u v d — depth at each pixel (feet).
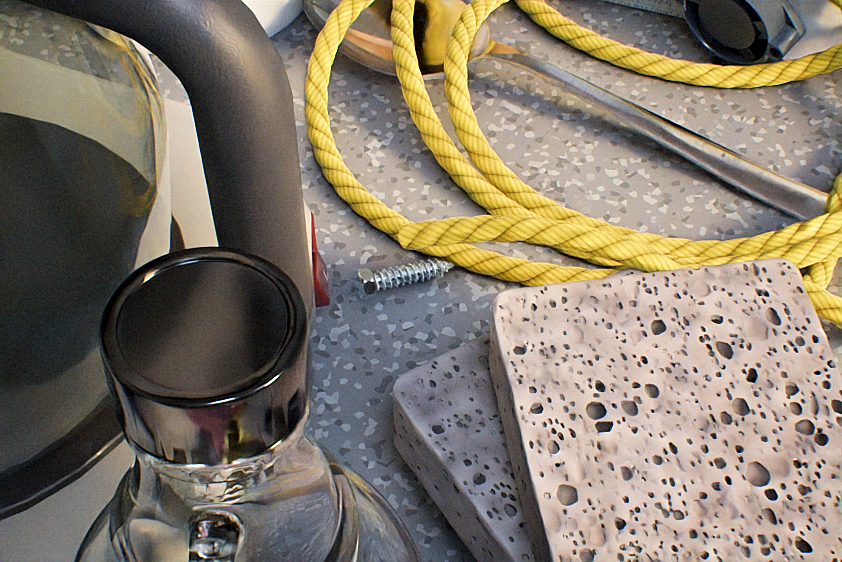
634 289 1.234
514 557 1.159
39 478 1.191
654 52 1.699
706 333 1.205
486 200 1.536
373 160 1.597
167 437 0.809
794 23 1.611
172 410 0.791
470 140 1.561
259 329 0.819
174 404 0.788
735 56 1.665
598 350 1.194
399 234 1.367
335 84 1.667
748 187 1.554
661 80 1.672
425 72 1.657
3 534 1.170
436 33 1.693
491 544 1.189
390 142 1.613
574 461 1.132
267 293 0.834
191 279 0.840
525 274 1.478
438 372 1.264
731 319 1.214
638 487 1.118
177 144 1.423
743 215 1.551
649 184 1.577
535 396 1.168
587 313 1.217
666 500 1.112
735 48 1.648
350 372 1.430
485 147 1.558
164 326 0.820
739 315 1.216
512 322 1.211
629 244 1.322
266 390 0.797
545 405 1.163
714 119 1.635
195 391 0.792
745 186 1.555
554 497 1.114
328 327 1.463
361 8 1.644
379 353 1.444
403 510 1.339
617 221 1.546
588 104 1.649
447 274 1.503
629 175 1.585
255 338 0.815
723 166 1.563
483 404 1.246
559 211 1.522
